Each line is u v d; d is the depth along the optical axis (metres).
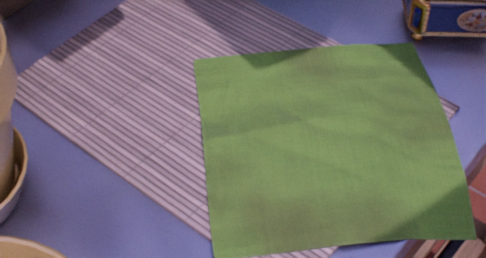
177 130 0.548
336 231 0.483
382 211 0.493
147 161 0.528
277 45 0.609
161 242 0.486
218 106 0.562
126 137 0.544
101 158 0.531
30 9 0.657
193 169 0.523
